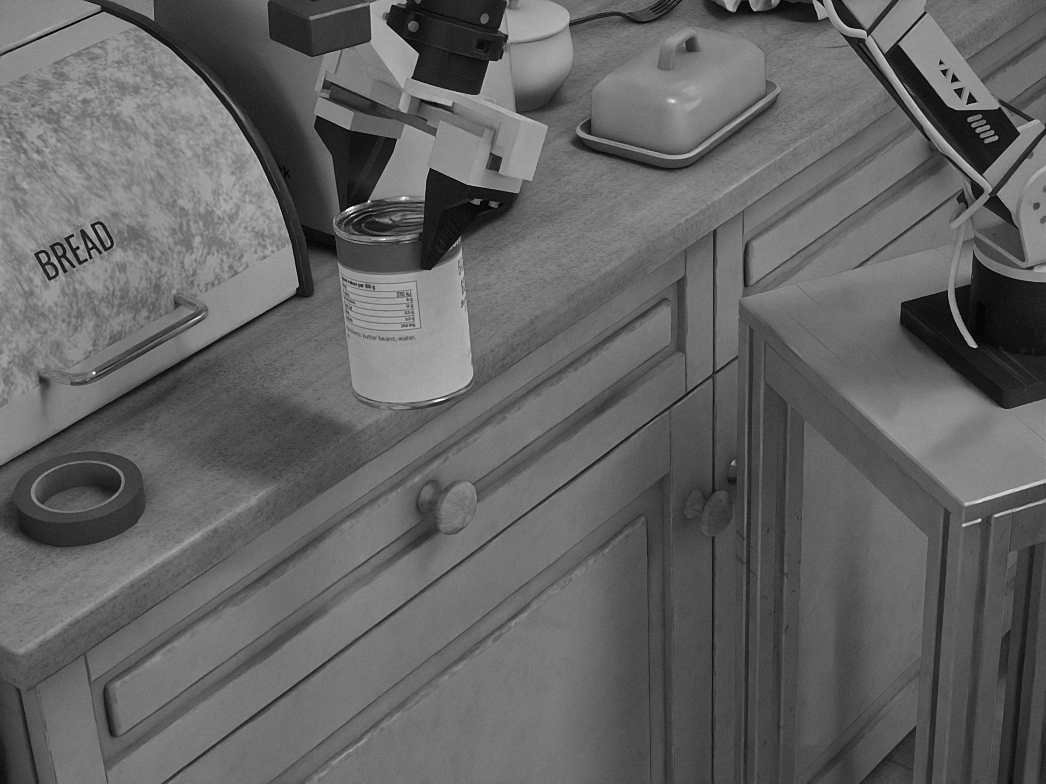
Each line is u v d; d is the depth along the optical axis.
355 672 1.595
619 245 1.683
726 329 1.860
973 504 1.504
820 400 1.664
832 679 2.241
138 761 1.438
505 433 1.656
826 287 1.757
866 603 2.250
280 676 1.528
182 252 1.542
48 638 1.310
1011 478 1.525
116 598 1.345
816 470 2.073
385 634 1.610
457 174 1.286
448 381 1.367
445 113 1.299
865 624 2.263
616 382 1.757
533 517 1.717
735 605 2.023
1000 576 1.548
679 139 1.781
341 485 1.517
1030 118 1.557
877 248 2.030
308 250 1.697
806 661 2.181
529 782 1.836
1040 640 2.018
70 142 1.517
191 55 1.601
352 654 1.586
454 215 1.312
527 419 1.673
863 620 2.256
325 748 1.608
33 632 1.311
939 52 1.466
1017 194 1.561
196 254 1.551
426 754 1.703
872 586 2.248
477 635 1.720
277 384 1.534
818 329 1.703
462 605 1.677
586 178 1.780
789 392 1.709
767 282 1.907
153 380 1.546
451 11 1.300
